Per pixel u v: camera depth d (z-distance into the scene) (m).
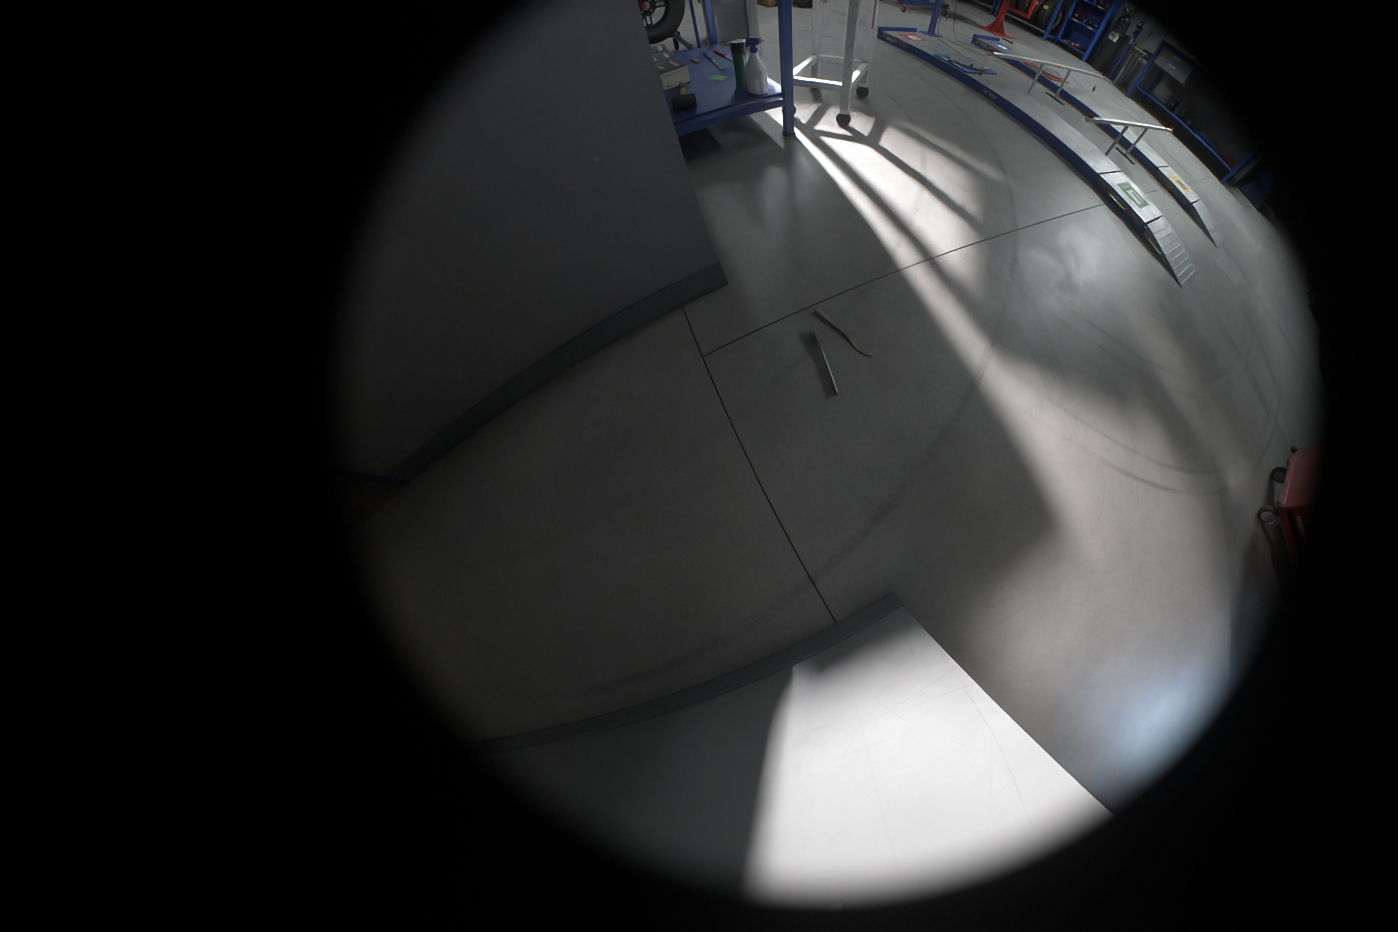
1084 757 0.506
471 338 0.519
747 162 1.121
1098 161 1.274
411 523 0.620
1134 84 2.114
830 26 1.926
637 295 0.765
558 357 0.757
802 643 0.626
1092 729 0.538
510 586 0.617
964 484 0.773
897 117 1.302
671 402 0.807
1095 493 0.770
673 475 0.751
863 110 1.308
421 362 0.455
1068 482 0.780
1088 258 1.067
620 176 0.469
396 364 0.405
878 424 0.812
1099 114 1.609
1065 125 1.391
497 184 0.333
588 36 0.240
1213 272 1.203
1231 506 0.754
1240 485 0.783
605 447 0.761
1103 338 0.941
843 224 1.016
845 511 0.745
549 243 0.490
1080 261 1.055
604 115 0.356
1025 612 0.669
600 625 0.618
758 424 0.800
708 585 0.676
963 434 0.812
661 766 0.309
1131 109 2.091
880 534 0.731
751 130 1.208
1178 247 1.158
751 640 0.640
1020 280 0.988
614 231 0.566
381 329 0.333
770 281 0.930
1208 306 1.087
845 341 0.878
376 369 0.369
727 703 0.471
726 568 0.691
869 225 1.020
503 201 0.363
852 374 0.849
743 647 0.633
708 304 0.899
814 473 0.769
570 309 0.662
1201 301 1.090
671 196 0.573
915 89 1.456
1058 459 0.799
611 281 0.674
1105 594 0.676
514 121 0.276
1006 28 2.693
